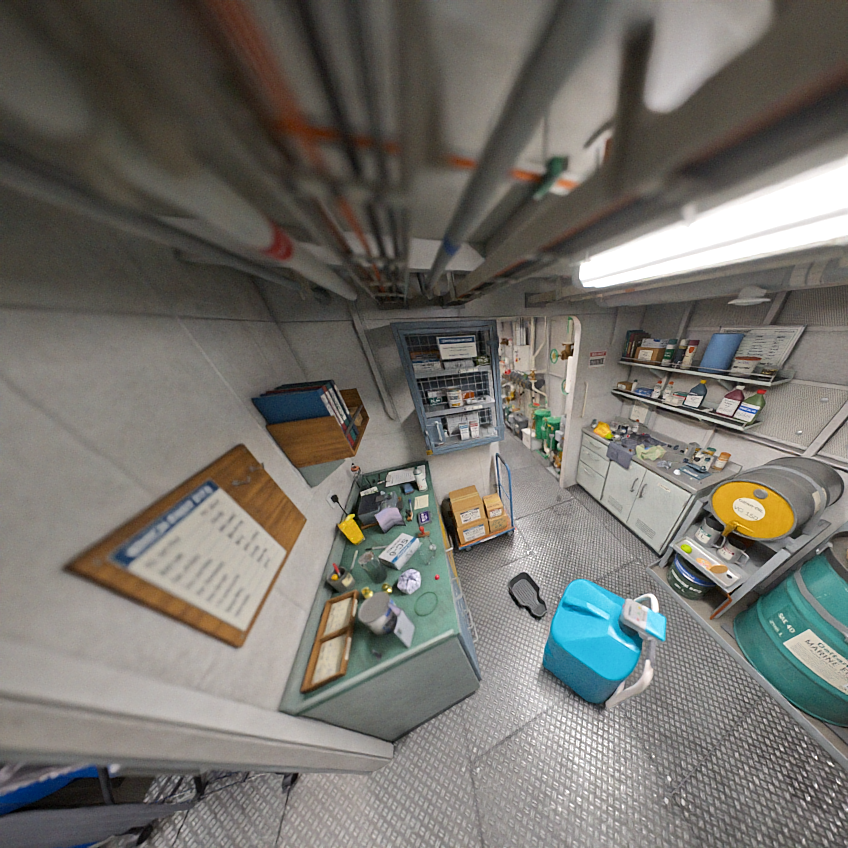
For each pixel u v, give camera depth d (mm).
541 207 642
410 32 119
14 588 327
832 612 1030
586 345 2042
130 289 574
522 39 207
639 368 2299
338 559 1125
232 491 680
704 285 1094
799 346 1341
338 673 740
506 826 992
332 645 829
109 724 378
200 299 772
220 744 524
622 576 1943
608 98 385
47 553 360
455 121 417
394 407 1650
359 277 675
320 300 1218
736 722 1223
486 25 196
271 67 138
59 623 354
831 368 1257
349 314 1300
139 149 187
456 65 328
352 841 975
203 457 639
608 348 2157
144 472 504
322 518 1130
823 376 1289
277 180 214
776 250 548
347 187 232
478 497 2023
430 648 829
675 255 529
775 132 214
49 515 371
